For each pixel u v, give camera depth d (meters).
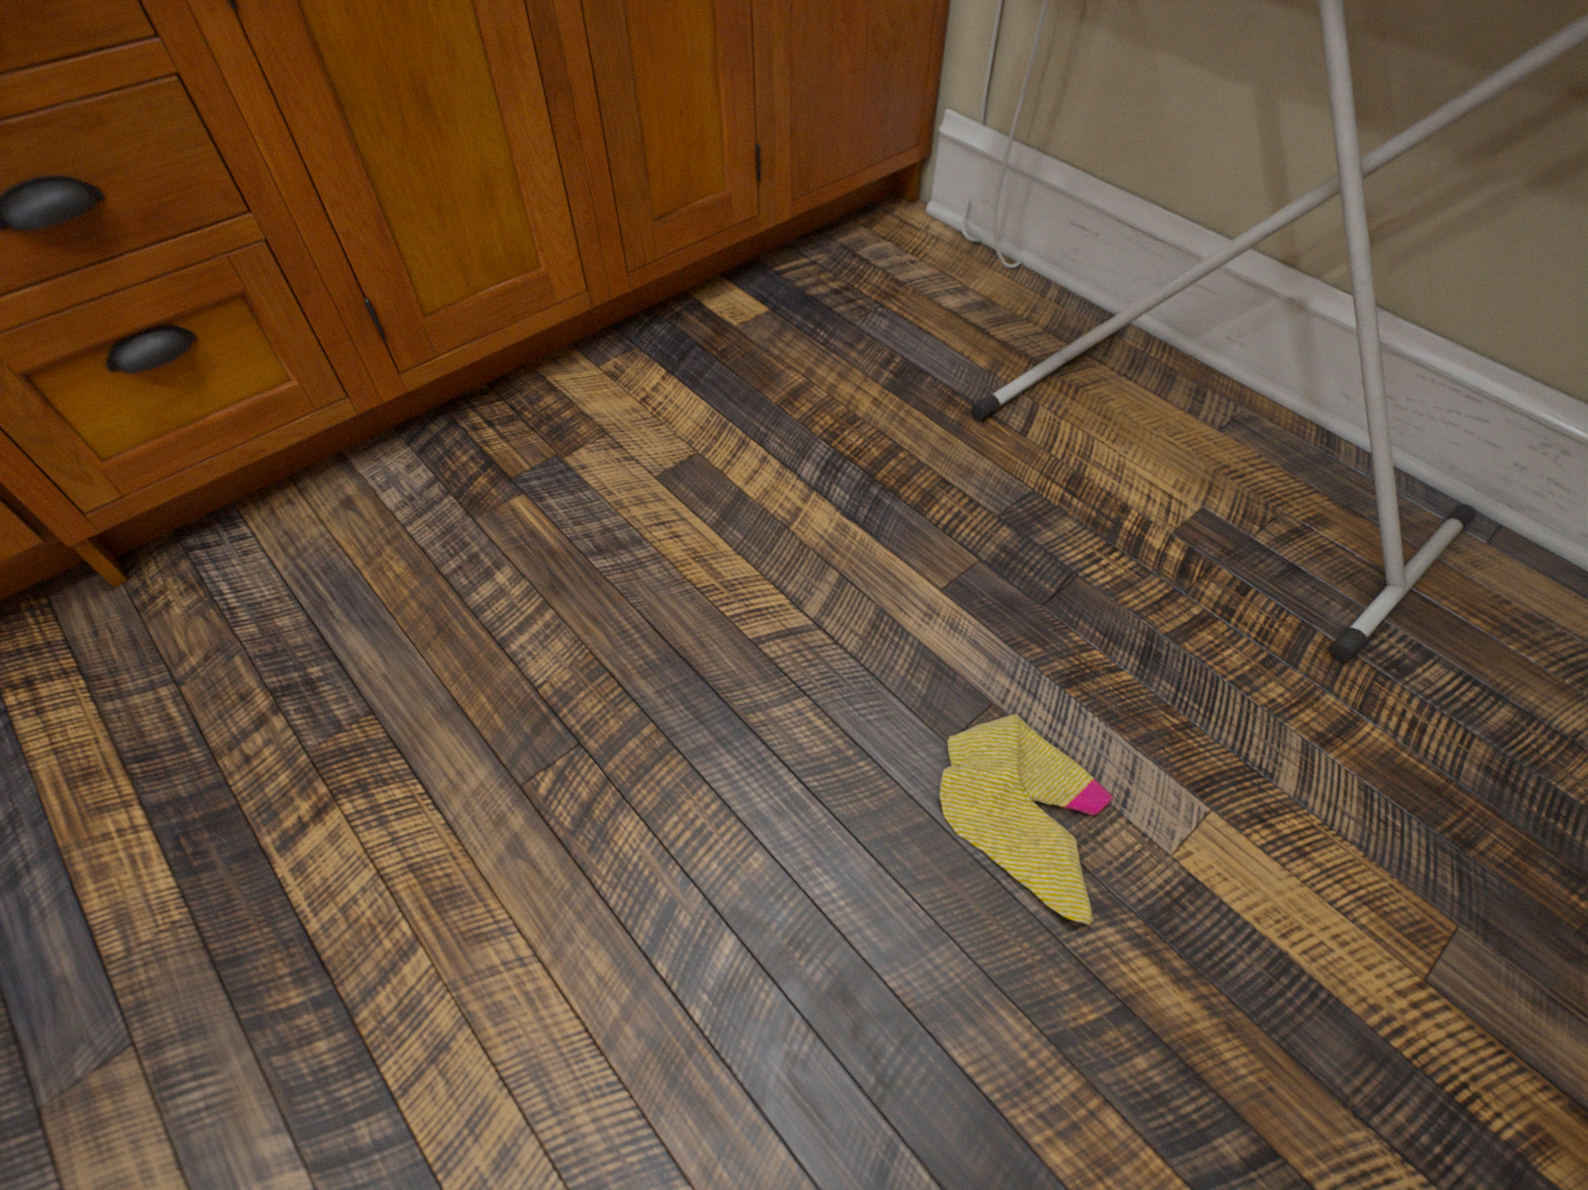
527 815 0.976
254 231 1.006
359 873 0.934
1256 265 1.358
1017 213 1.639
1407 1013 0.865
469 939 0.894
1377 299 1.264
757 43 1.310
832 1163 0.780
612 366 1.469
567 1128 0.793
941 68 1.608
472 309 1.257
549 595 1.168
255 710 1.054
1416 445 1.318
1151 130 1.379
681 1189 0.767
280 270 1.066
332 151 1.011
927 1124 0.800
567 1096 0.809
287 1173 0.770
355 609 1.149
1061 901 0.909
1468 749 1.046
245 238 1.004
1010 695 1.082
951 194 1.734
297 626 1.131
